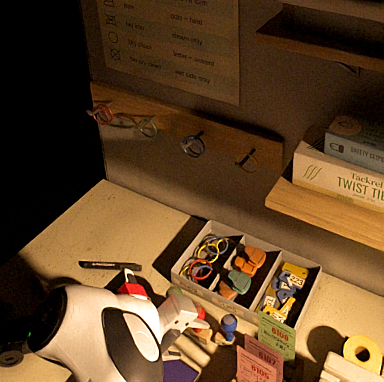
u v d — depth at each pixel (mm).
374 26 579
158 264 1116
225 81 1019
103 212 1259
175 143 1176
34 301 1029
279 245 1141
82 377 545
